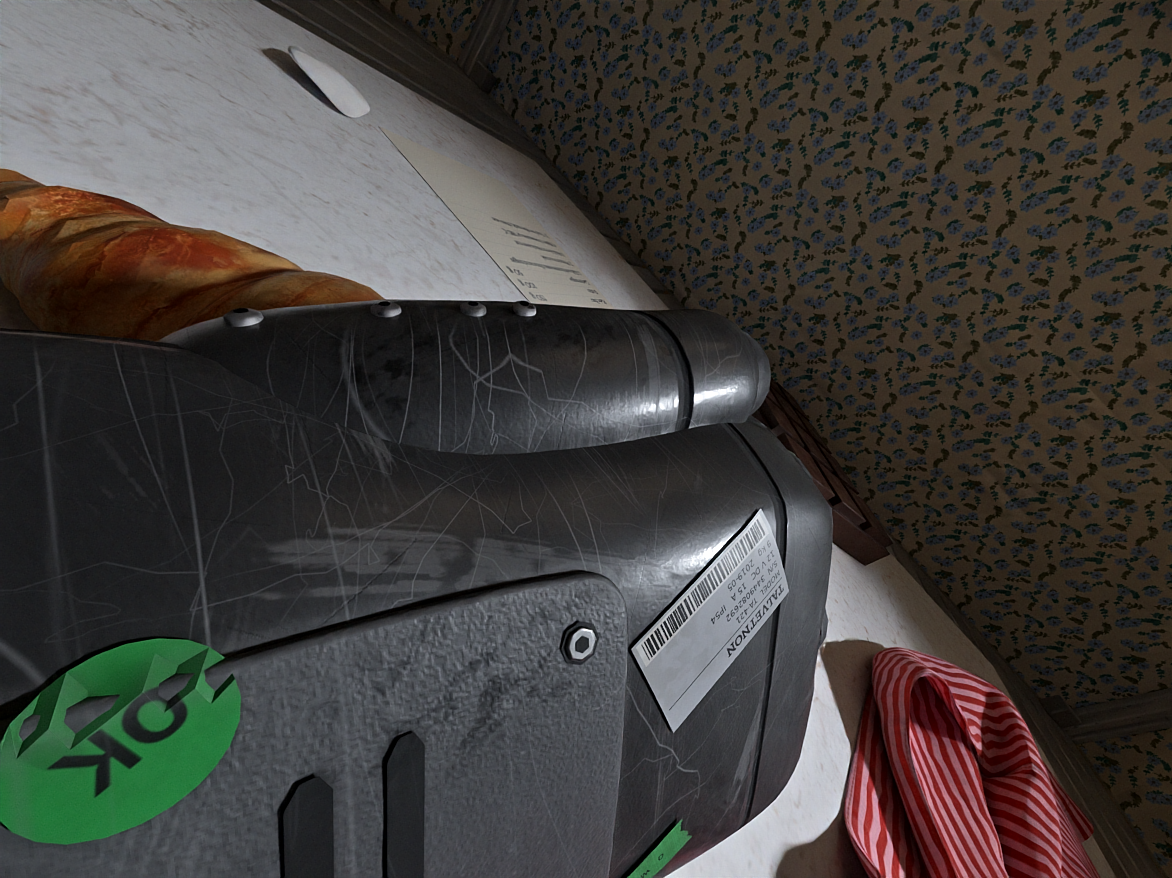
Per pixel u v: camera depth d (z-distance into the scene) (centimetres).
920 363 58.2
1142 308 48.2
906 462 62.4
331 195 20.1
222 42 22.2
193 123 16.7
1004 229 50.9
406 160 29.0
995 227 51.1
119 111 14.5
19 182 9.0
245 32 24.7
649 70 60.9
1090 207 47.5
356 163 23.8
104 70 15.3
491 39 67.5
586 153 67.8
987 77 47.8
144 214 9.8
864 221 56.0
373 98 32.2
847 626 30.2
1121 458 52.7
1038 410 54.6
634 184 66.2
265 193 17.0
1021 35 45.8
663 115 61.8
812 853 14.7
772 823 14.3
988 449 57.9
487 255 28.2
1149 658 57.6
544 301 29.6
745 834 13.3
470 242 27.6
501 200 37.7
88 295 8.2
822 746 19.0
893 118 51.9
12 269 8.5
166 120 15.8
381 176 24.9
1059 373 52.7
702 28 56.9
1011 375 54.6
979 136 49.4
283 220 16.7
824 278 59.8
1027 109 47.3
